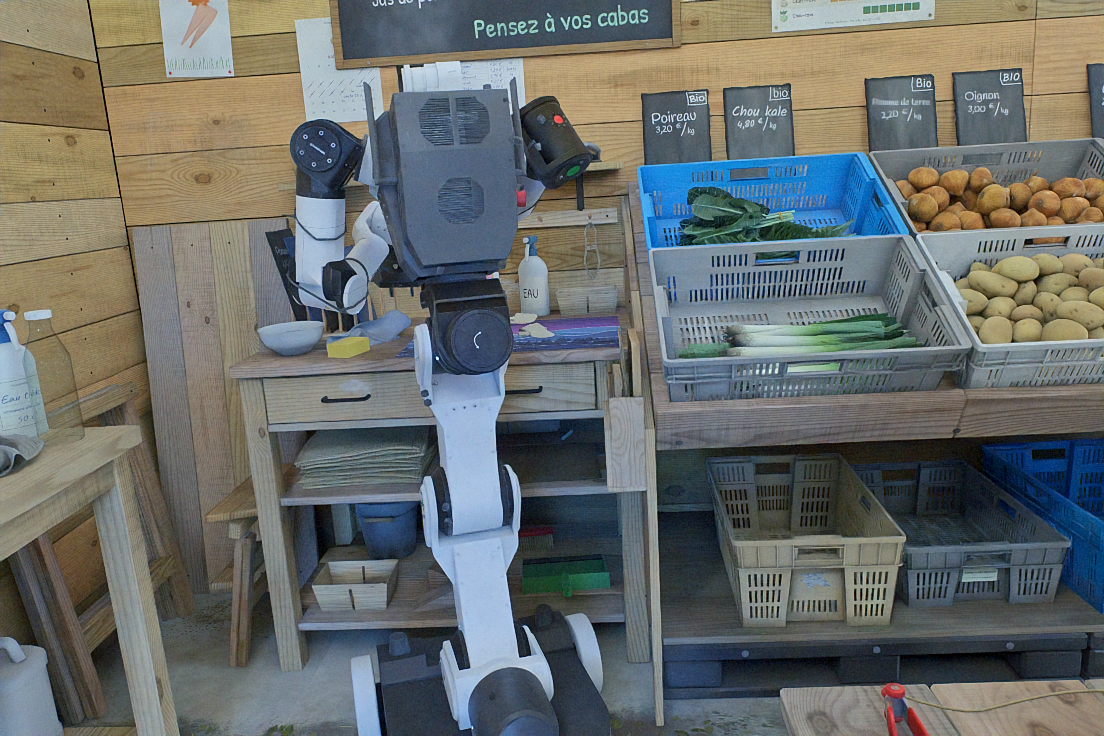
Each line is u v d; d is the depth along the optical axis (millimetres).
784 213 2128
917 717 679
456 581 1746
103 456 1467
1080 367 1700
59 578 2054
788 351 1799
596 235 2522
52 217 2289
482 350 1415
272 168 2585
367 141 1528
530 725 1464
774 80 2452
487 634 1718
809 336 1827
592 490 2119
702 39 2437
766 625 2042
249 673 2280
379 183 1476
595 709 1761
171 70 2533
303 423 2114
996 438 2659
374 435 2300
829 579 2017
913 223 2115
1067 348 1626
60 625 2064
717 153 2506
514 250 2605
